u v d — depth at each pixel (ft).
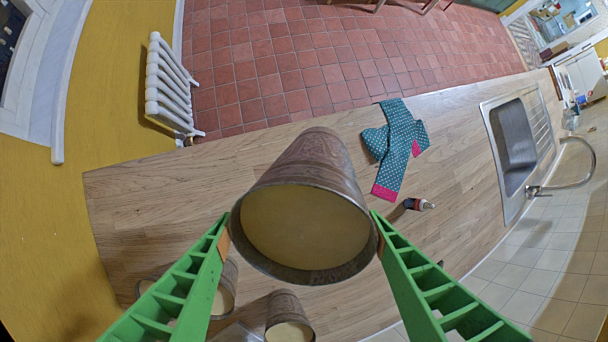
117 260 0.924
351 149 1.559
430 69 5.906
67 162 0.855
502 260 1.343
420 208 1.323
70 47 0.873
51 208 0.552
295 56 5.009
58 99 0.770
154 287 0.173
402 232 1.474
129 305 0.816
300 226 0.390
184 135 3.912
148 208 1.130
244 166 1.372
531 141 2.264
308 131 0.707
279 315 0.833
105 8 1.419
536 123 2.401
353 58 5.344
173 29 4.013
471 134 1.876
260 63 4.777
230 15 4.951
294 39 5.132
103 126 1.463
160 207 1.159
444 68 6.076
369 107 1.678
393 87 5.386
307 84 4.886
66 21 0.882
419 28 6.299
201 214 1.223
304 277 0.404
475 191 1.723
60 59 0.821
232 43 4.761
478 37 7.271
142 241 1.046
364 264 0.357
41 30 0.647
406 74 5.604
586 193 1.079
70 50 0.875
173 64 2.969
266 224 0.397
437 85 5.793
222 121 4.275
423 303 0.183
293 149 0.516
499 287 1.028
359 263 0.374
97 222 0.954
